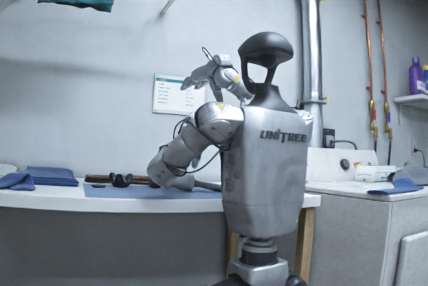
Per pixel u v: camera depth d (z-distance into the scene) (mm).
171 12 1528
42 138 1277
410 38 2318
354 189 1082
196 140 742
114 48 1415
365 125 2016
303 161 807
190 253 1517
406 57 2268
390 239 875
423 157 2171
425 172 1301
